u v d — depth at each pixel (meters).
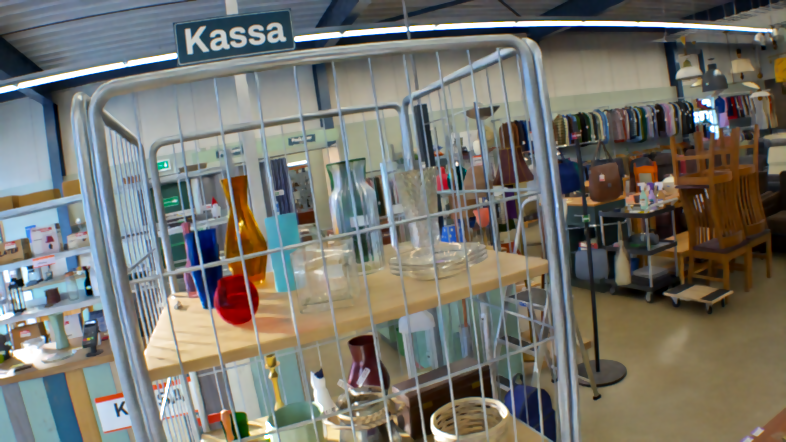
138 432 0.672
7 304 4.068
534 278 6.397
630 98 12.137
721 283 4.634
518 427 1.125
